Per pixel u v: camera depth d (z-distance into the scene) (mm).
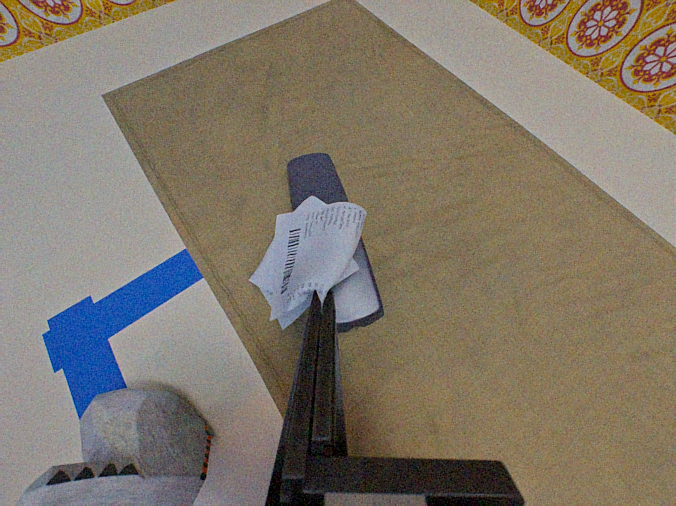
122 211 205
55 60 268
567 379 165
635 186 221
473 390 162
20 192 210
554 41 276
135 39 282
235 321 175
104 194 210
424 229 202
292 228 164
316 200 173
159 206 207
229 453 149
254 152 227
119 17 292
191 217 203
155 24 292
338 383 108
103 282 184
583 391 162
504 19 300
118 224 201
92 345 168
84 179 215
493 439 153
